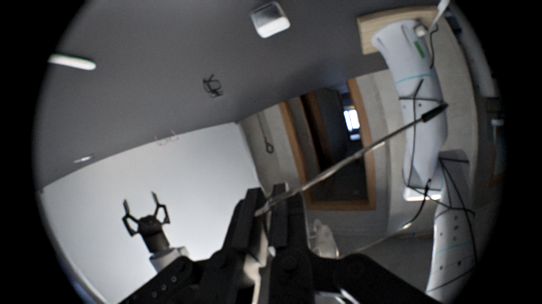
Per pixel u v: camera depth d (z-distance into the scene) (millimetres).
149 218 271
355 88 1220
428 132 170
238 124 1300
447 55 281
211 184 1027
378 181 1330
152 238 238
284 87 616
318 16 163
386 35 164
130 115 271
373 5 111
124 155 567
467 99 266
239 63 289
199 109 532
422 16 72
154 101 284
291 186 2107
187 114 528
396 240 1093
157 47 129
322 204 1885
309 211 2038
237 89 467
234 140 1257
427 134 173
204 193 969
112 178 485
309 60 363
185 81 272
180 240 743
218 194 1057
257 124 1870
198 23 125
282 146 1999
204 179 989
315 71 475
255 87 506
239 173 1248
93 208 337
